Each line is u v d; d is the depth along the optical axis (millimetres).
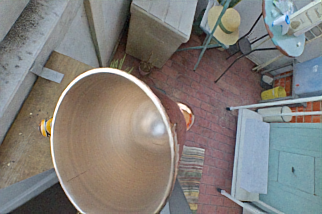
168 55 1041
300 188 1138
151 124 84
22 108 253
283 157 1315
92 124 51
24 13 247
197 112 1409
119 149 62
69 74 291
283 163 1299
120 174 50
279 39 857
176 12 787
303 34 1014
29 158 249
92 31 508
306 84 1408
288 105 1703
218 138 1484
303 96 1487
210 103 1497
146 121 83
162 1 755
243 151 1300
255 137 1250
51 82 276
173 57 1366
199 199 1298
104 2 540
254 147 1228
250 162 1210
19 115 250
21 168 243
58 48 351
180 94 1349
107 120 59
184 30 795
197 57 1500
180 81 1367
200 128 1401
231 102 1635
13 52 234
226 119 1568
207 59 1555
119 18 882
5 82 226
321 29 1208
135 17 763
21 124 250
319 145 1126
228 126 1567
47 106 269
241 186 1225
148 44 971
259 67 1885
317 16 770
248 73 1836
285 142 1347
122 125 70
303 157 1185
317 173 1079
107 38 774
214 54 1611
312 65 1413
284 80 1915
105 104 52
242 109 1427
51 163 261
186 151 1291
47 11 262
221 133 1513
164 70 1306
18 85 233
